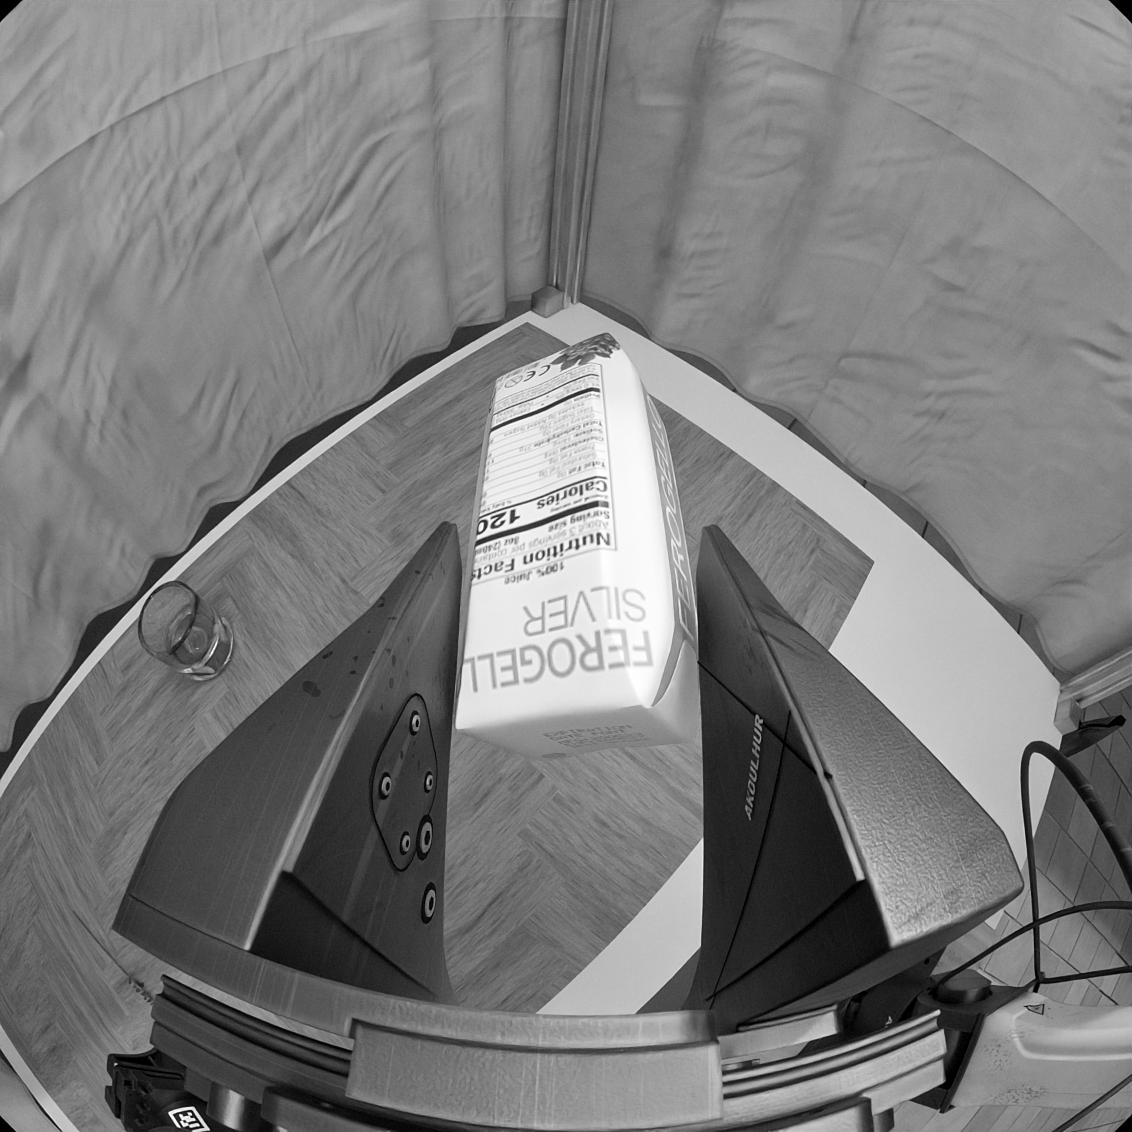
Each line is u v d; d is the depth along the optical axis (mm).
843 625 394
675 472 453
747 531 429
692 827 313
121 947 205
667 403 499
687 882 296
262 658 345
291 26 142
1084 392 235
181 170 182
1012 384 293
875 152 239
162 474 330
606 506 94
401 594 74
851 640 388
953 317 292
